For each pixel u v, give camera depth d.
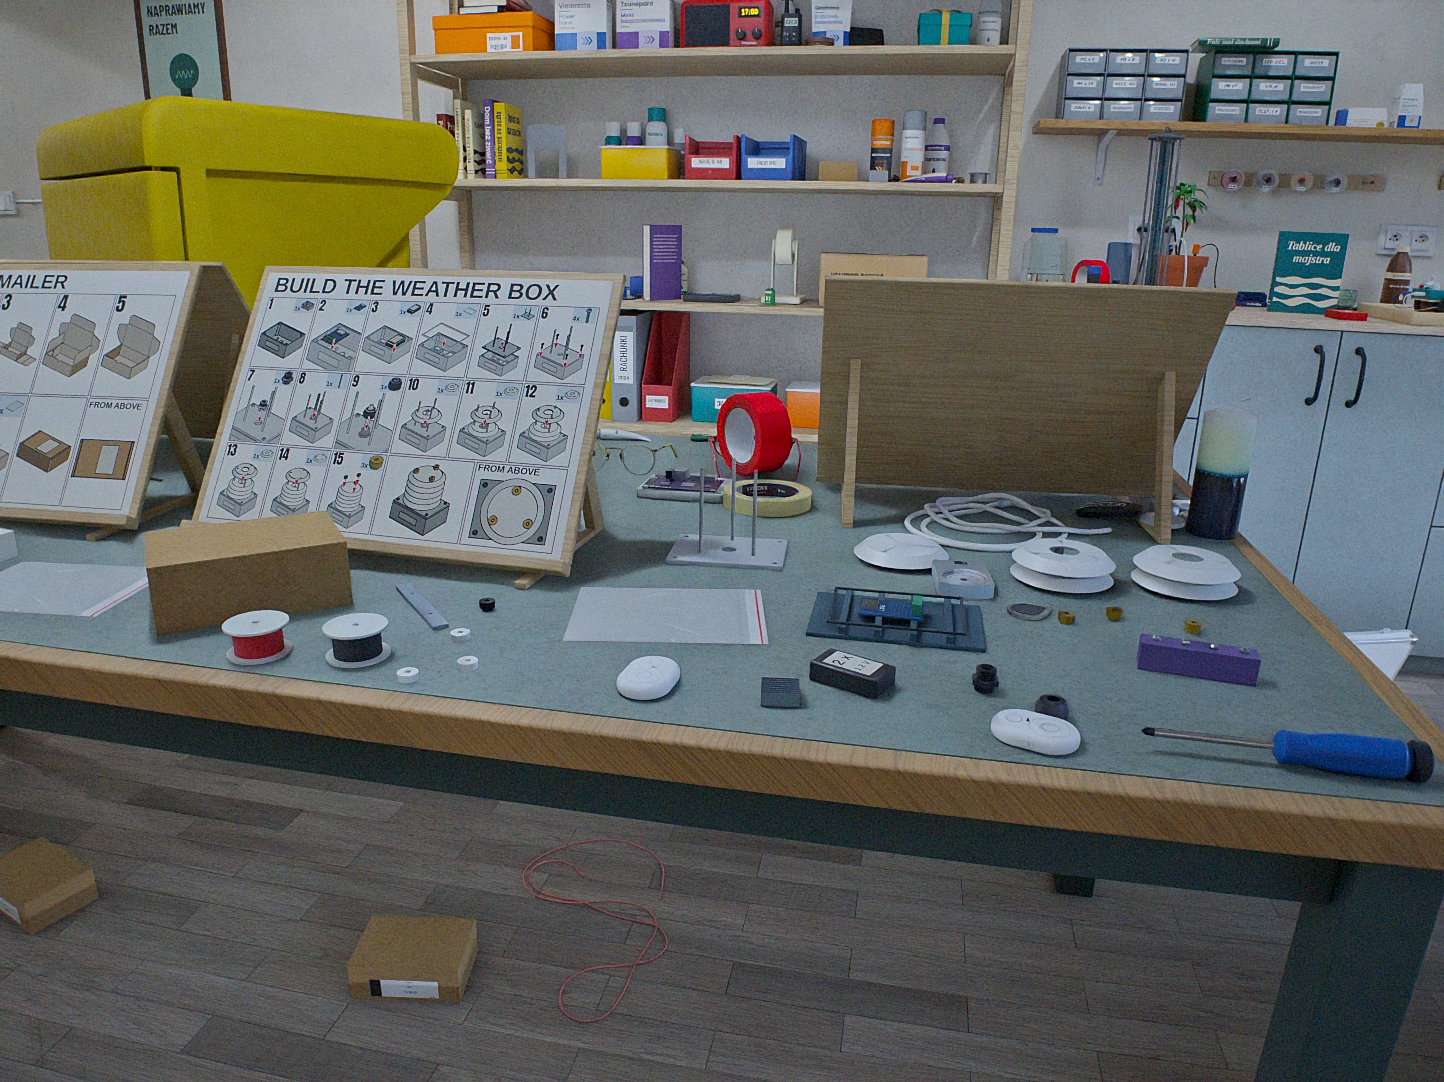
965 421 1.196
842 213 2.990
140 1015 1.341
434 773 0.765
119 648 0.777
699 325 3.180
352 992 1.385
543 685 0.733
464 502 0.971
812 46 2.530
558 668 0.761
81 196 2.095
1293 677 0.766
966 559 1.033
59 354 1.114
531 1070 1.278
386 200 2.171
